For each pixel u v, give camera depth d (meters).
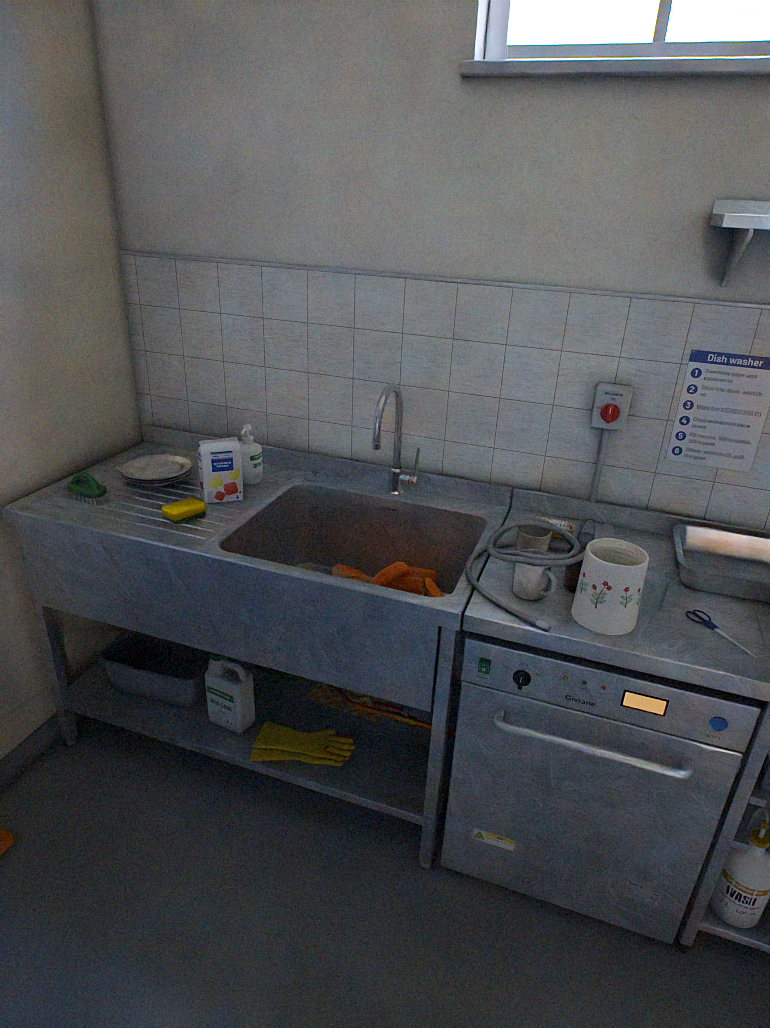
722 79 1.444
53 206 1.833
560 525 1.781
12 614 1.955
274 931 1.681
